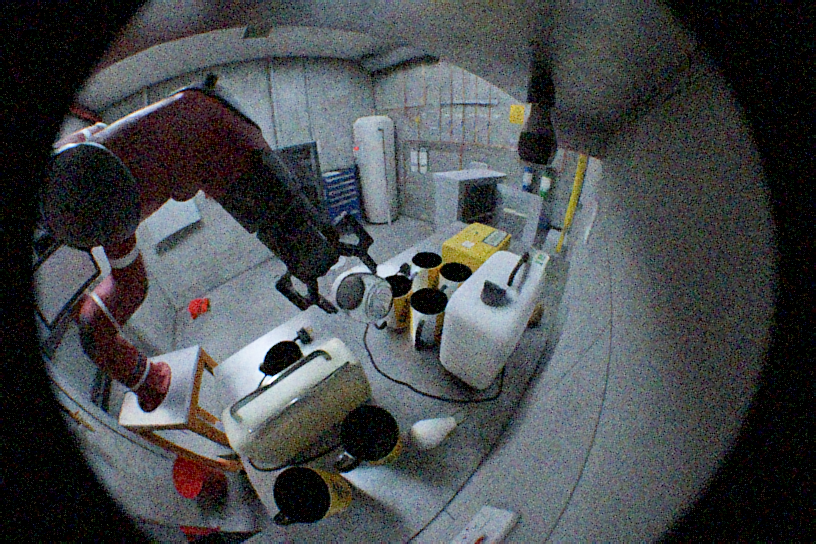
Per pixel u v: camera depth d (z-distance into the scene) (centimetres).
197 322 159.9
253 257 239.9
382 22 9.1
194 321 160.5
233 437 17.8
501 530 5.8
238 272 229.1
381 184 286.1
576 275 45.9
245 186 15.4
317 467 26.3
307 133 227.1
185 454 36.7
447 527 13.0
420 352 48.1
